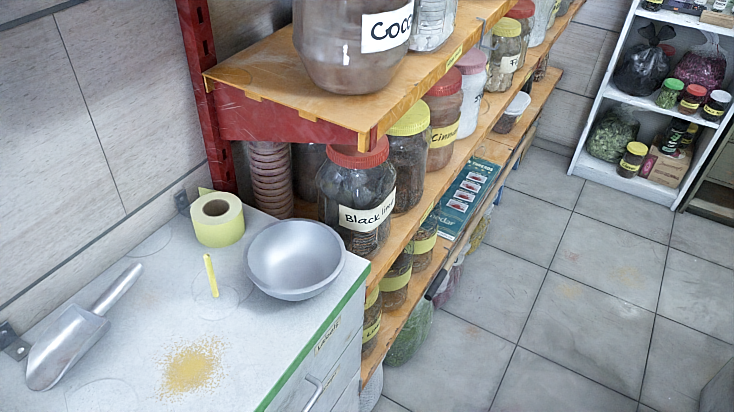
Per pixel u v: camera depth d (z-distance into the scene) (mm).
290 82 787
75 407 646
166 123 811
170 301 771
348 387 1035
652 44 2074
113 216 786
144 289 785
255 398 665
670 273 2051
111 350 706
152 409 648
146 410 647
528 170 2507
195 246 854
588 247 2138
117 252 820
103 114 704
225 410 652
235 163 1005
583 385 1673
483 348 1758
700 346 1804
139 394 662
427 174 1226
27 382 664
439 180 1212
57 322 704
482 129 1380
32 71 600
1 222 634
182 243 858
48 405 646
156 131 799
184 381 678
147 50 729
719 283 2024
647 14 1943
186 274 810
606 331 1833
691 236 2215
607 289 1976
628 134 2329
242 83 778
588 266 2059
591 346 1784
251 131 845
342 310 827
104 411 644
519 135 2025
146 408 649
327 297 789
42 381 666
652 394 1661
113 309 756
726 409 1442
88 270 782
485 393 1637
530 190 2394
